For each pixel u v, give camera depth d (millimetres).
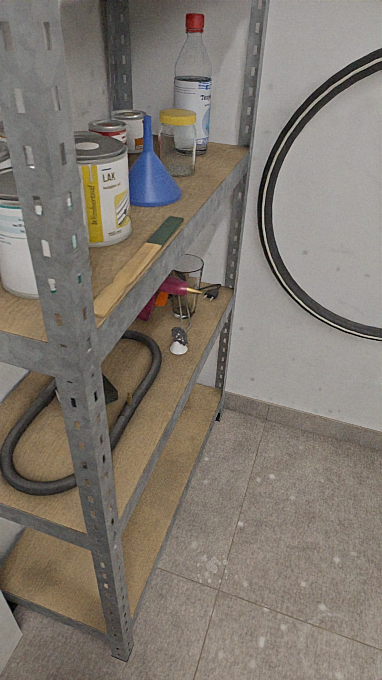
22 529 1143
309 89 975
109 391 911
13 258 499
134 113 969
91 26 937
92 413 520
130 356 1037
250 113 1006
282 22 922
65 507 738
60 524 715
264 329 1378
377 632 1081
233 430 1551
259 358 1450
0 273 540
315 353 1369
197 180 860
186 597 1127
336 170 1052
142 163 747
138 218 715
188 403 1477
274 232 1188
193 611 1103
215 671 1009
